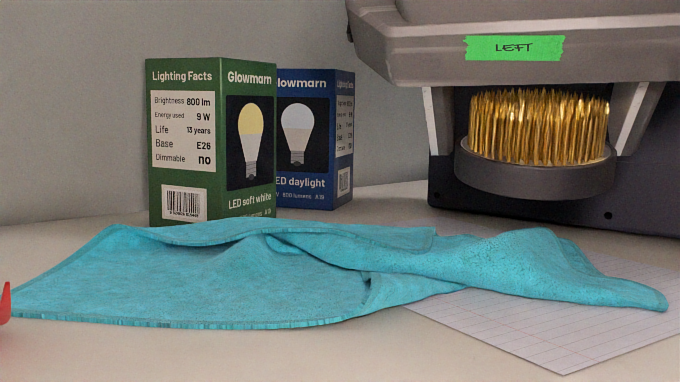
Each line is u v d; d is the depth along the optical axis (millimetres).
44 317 254
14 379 200
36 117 452
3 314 225
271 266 328
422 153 749
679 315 271
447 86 219
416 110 733
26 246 376
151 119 416
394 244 345
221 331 245
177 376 204
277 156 521
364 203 558
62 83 461
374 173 697
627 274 336
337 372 210
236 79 400
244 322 249
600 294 277
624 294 279
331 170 510
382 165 704
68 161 470
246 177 419
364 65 667
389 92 698
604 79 188
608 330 252
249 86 413
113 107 489
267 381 202
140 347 228
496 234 432
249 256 324
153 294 282
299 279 310
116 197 499
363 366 215
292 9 594
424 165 755
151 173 422
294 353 225
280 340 237
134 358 218
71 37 461
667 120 418
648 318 267
